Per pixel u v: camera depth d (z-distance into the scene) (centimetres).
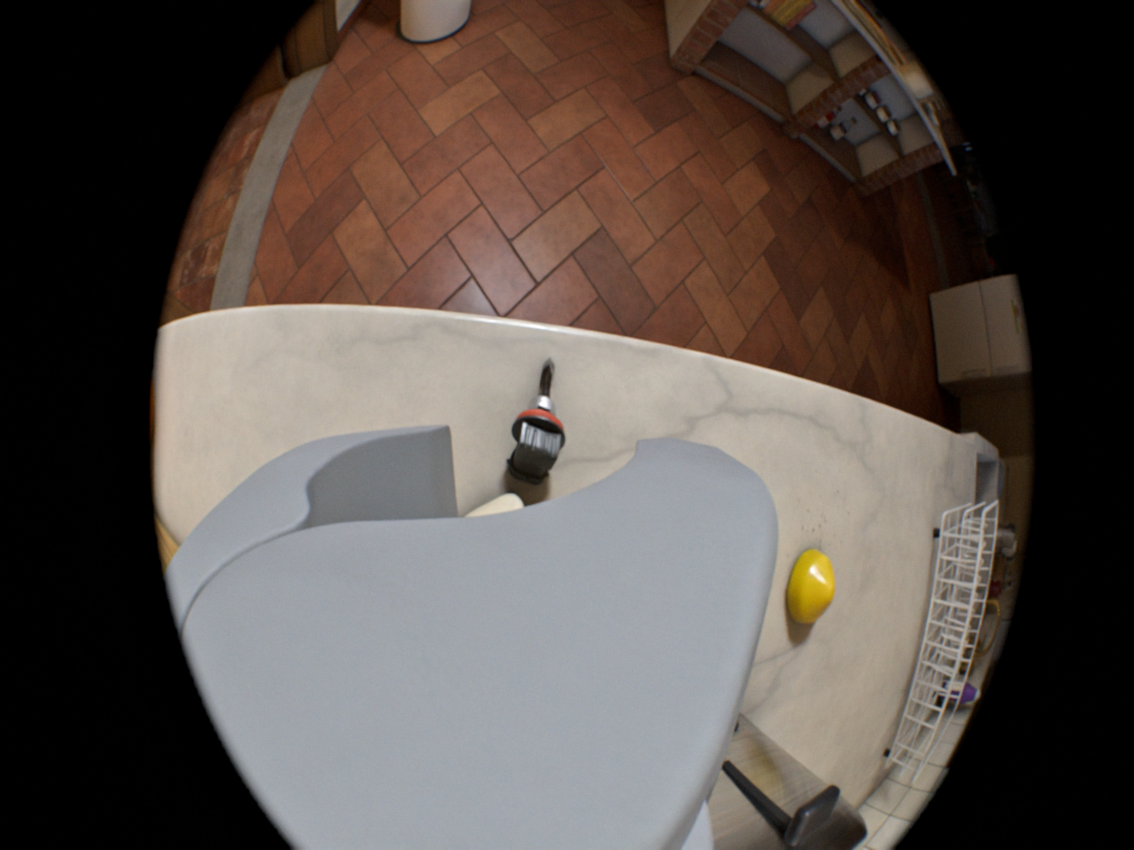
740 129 145.6
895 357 181.8
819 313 155.6
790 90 144.5
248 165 77.2
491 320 23.6
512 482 23.8
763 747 21.5
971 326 162.7
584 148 121.3
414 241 103.6
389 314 21.5
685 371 27.7
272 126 80.0
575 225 119.7
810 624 32.0
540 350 24.5
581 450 25.2
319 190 91.9
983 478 88.4
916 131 111.5
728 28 124.7
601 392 25.7
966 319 167.6
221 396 16.9
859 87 102.4
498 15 111.0
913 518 40.0
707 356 28.5
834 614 33.3
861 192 174.4
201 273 71.3
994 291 126.7
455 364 22.8
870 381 169.3
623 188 125.5
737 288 139.5
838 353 159.4
